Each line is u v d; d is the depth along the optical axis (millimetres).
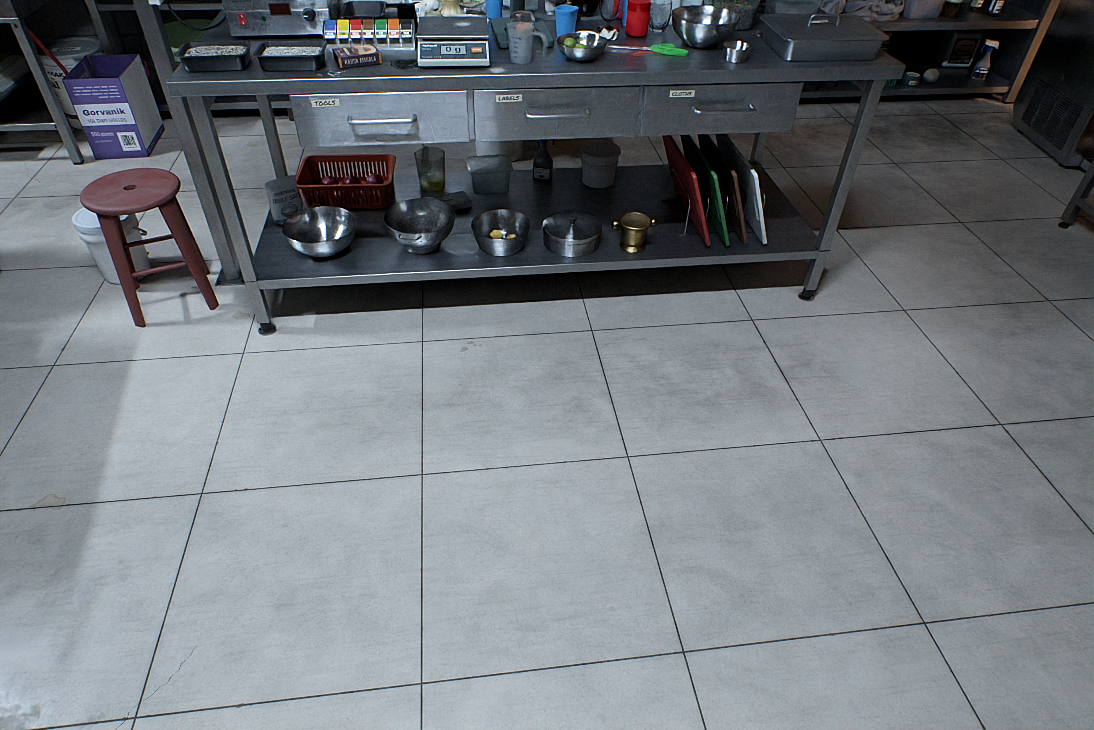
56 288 2640
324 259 2433
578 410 2219
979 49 4527
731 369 2384
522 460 2058
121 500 1917
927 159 3670
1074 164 3575
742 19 2304
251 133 3714
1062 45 3604
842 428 2187
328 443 2090
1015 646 1662
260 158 3496
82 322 2491
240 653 1605
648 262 2487
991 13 4022
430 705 1528
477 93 1991
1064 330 2591
